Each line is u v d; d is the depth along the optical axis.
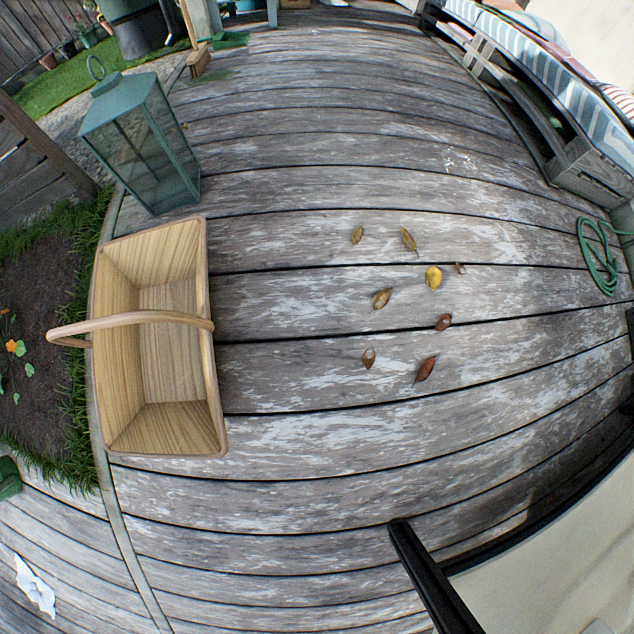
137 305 0.480
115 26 0.564
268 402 0.481
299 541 0.415
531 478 0.442
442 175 0.615
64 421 0.415
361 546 0.413
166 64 0.775
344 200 0.578
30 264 0.525
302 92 0.681
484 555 0.230
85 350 0.482
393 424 0.478
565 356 0.516
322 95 0.679
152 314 0.255
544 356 0.515
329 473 0.454
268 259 0.540
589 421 0.472
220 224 0.556
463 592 0.193
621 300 0.577
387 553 0.408
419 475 0.454
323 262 0.543
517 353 0.515
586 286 0.573
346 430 0.474
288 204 0.571
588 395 0.491
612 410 0.476
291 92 0.679
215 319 0.511
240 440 0.463
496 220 0.593
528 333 0.526
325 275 0.537
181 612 0.322
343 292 0.531
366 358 0.503
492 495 0.437
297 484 0.447
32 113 0.791
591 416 0.475
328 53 0.774
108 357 0.392
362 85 0.706
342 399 0.486
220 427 0.351
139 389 0.438
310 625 0.338
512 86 0.601
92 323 0.235
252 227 0.556
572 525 0.207
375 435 0.473
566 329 0.534
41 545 0.305
